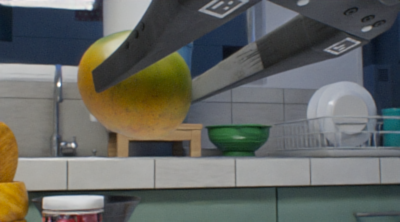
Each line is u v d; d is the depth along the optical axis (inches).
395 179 61.34
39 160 52.12
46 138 75.34
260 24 86.76
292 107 84.91
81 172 52.80
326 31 14.19
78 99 76.88
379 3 12.18
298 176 58.43
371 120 69.58
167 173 54.90
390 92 168.06
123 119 14.75
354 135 68.56
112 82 13.90
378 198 62.13
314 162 59.02
